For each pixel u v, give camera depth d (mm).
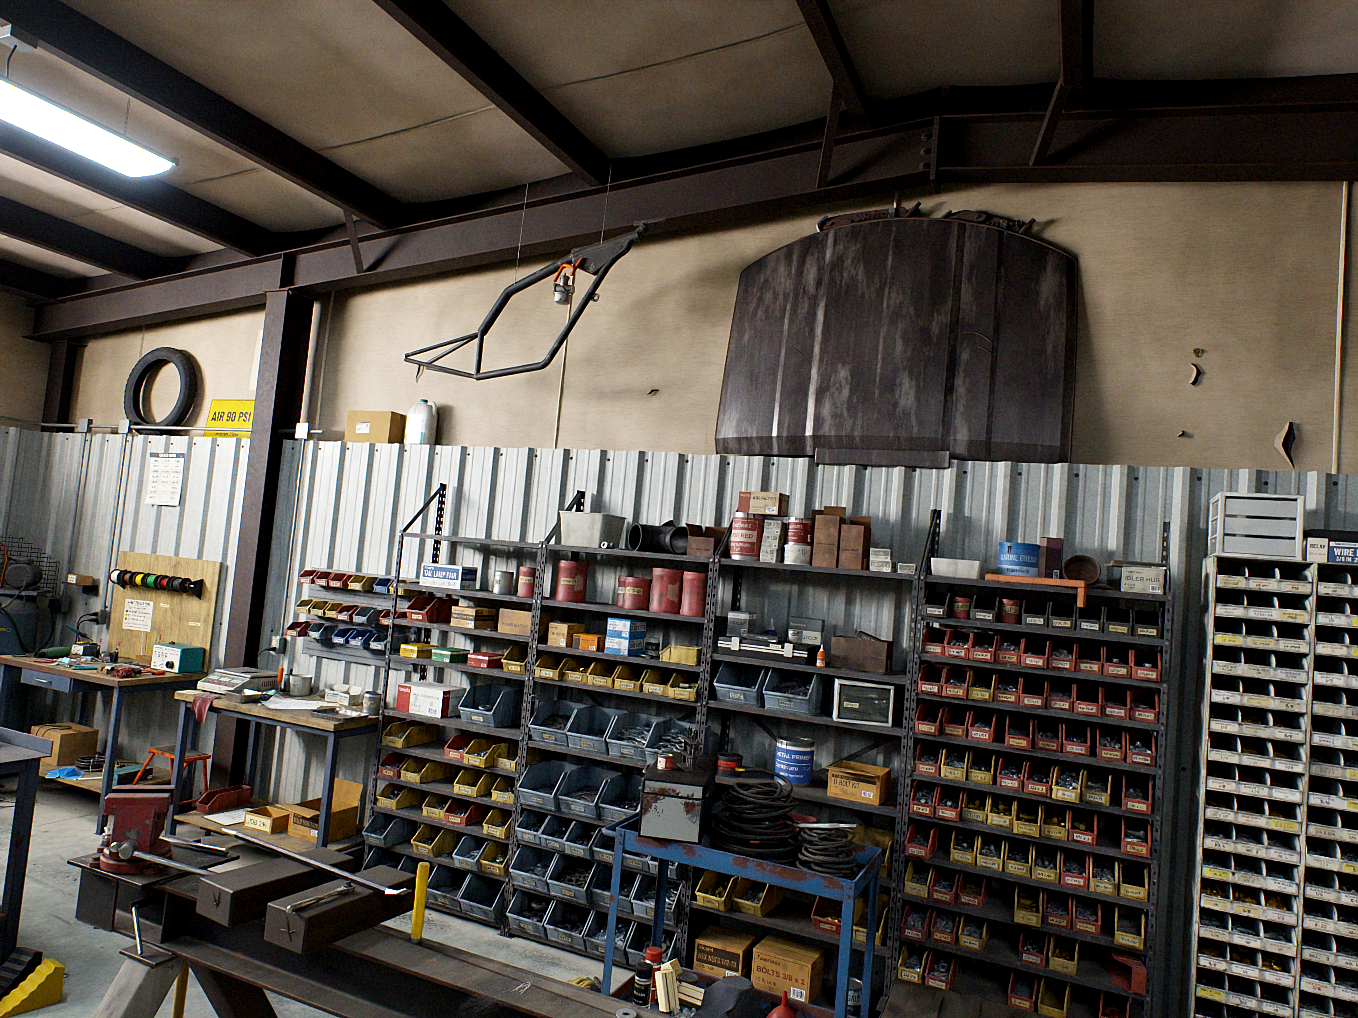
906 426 4133
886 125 4353
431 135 4676
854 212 4554
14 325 6735
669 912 3984
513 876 4335
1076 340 4021
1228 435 3789
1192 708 3623
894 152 4237
